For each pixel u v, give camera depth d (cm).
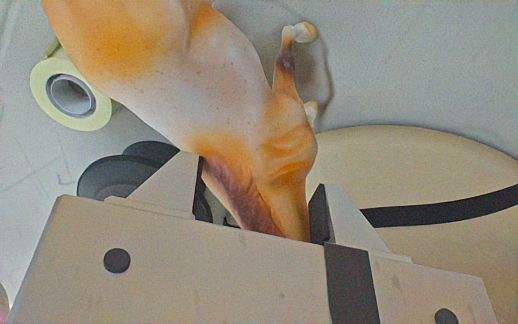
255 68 18.2
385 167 29.5
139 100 17.0
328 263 13.0
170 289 11.3
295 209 19.0
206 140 17.8
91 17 15.1
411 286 13.4
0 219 46.4
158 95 16.6
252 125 18.2
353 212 18.0
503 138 29.2
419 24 25.8
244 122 18.1
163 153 34.4
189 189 16.4
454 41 26.0
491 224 29.6
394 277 13.4
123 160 31.5
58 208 11.9
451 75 27.3
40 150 38.7
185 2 15.6
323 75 29.0
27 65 33.3
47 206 43.4
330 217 17.5
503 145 29.5
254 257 12.5
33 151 39.0
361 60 27.8
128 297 10.8
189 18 15.9
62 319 10.1
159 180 16.4
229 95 17.5
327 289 12.5
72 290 10.6
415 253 29.2
